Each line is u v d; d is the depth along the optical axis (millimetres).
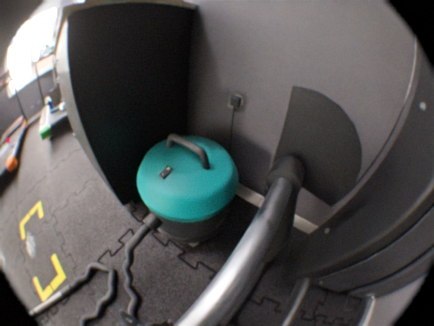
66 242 462
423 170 70
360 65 224
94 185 765
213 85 570
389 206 158
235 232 698
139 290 433
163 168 417
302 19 245
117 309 332
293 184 260
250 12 310
